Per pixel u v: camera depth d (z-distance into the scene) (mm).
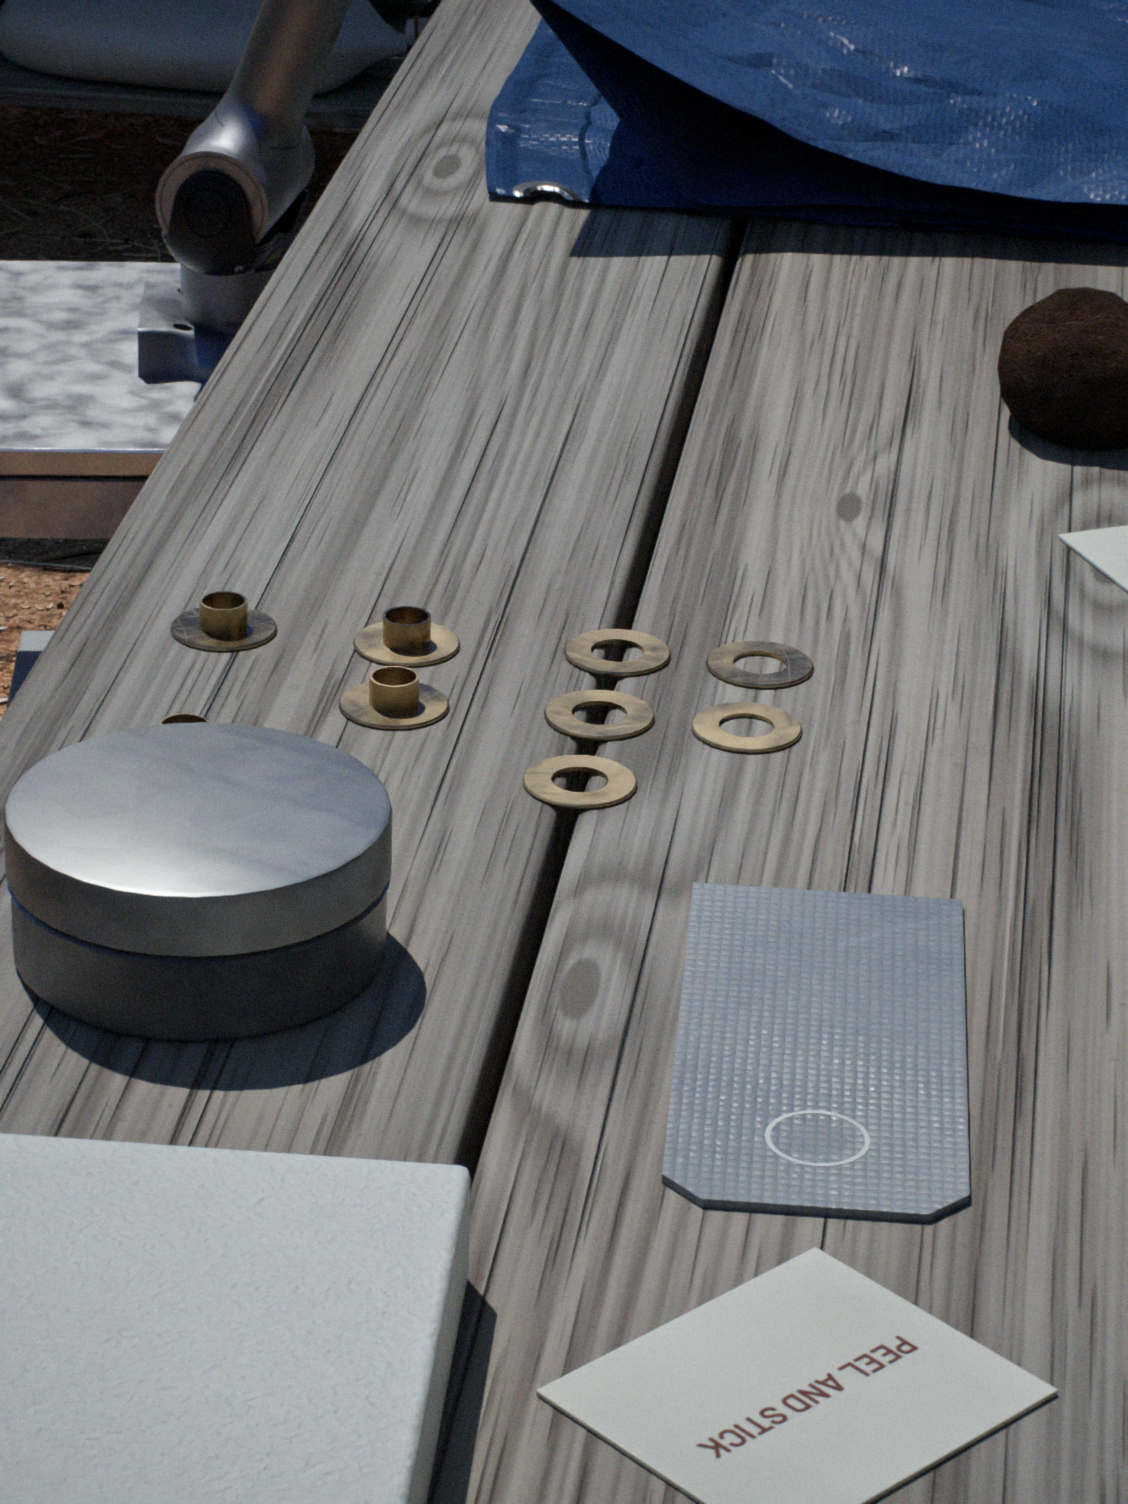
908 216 1294
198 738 852
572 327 1199
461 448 1106
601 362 1172
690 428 1128
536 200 1310
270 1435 643
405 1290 682
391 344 1181
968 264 1265
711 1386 700
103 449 2117
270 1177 714
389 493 1075
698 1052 804
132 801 824
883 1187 760
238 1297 679
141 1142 770
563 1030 815
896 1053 806
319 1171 716
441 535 1049
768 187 1301
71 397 2185
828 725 951
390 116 1391
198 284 2214
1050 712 961
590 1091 793
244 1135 774
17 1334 666
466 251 1261
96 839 808
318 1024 814
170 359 2215
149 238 3901
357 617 1000
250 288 2210
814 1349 711
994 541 1058
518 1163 767
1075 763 936
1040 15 1404
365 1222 701
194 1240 694
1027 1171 771
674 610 1010
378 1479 633
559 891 871
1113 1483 679
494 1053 819
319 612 1002
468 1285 729
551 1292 727
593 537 1051
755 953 843
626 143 1347
